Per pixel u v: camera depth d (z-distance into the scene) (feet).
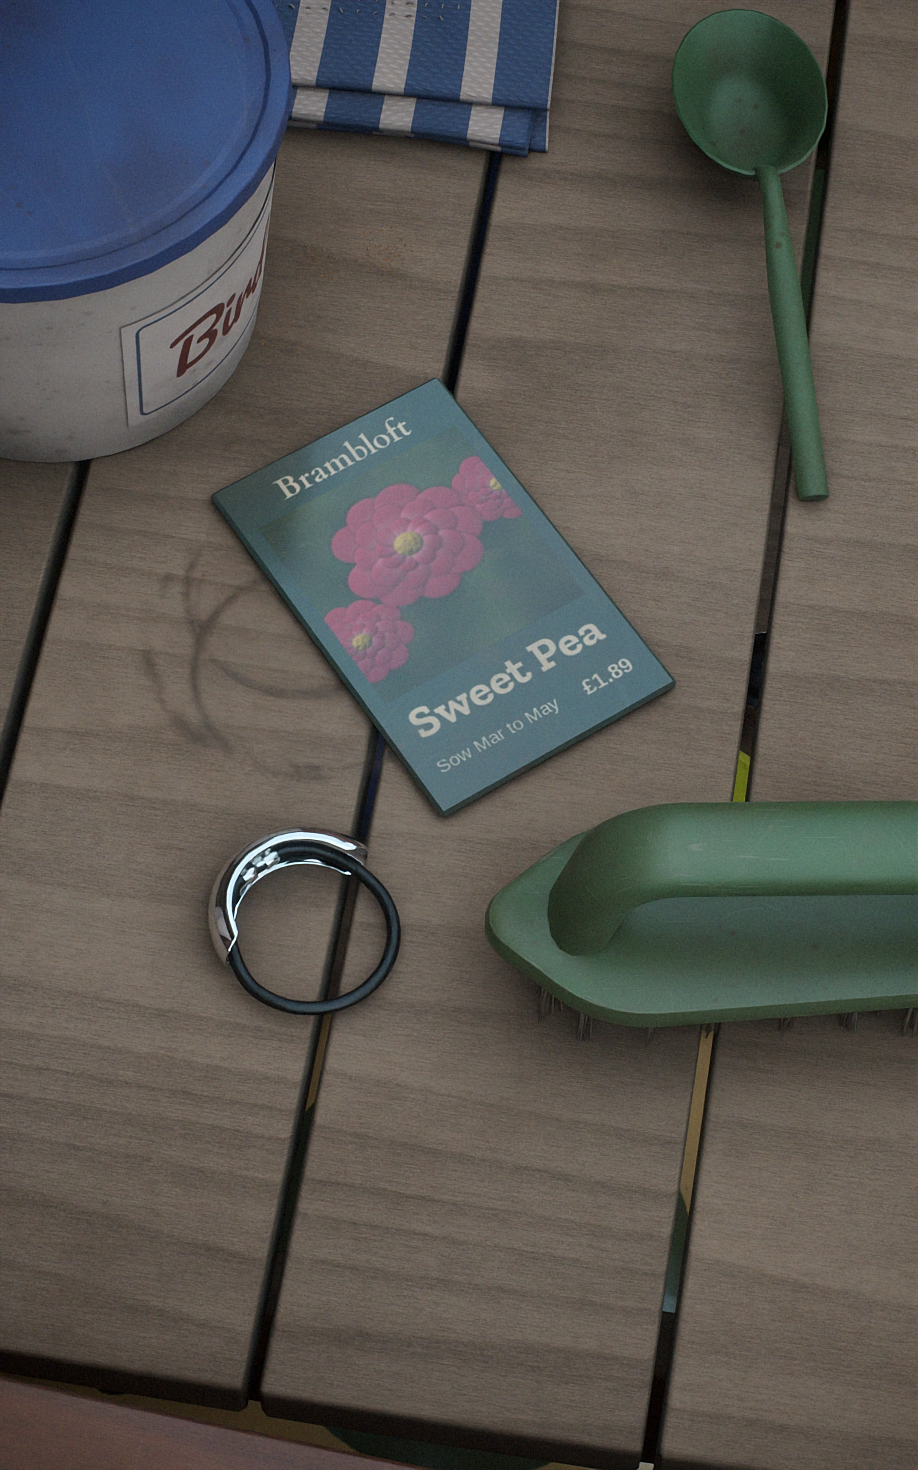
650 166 3.504
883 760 3.146
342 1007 2.989
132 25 3.116
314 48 3.527
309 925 3.051
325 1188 2.923
